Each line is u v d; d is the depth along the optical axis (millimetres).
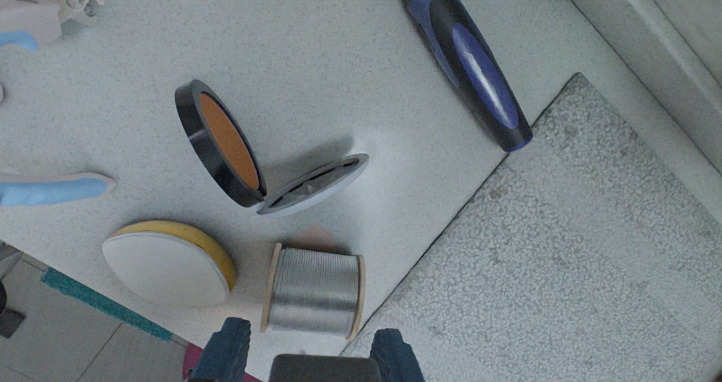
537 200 275
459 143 260
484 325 293
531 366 309
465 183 268
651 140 284
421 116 252
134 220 238
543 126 262
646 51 241
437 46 223
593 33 258
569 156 271
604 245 293
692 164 295
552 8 249
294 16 226
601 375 324
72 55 212
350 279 222
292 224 255
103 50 214
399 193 262
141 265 217
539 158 268
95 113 221
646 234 297
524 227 278
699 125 267
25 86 212
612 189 283
